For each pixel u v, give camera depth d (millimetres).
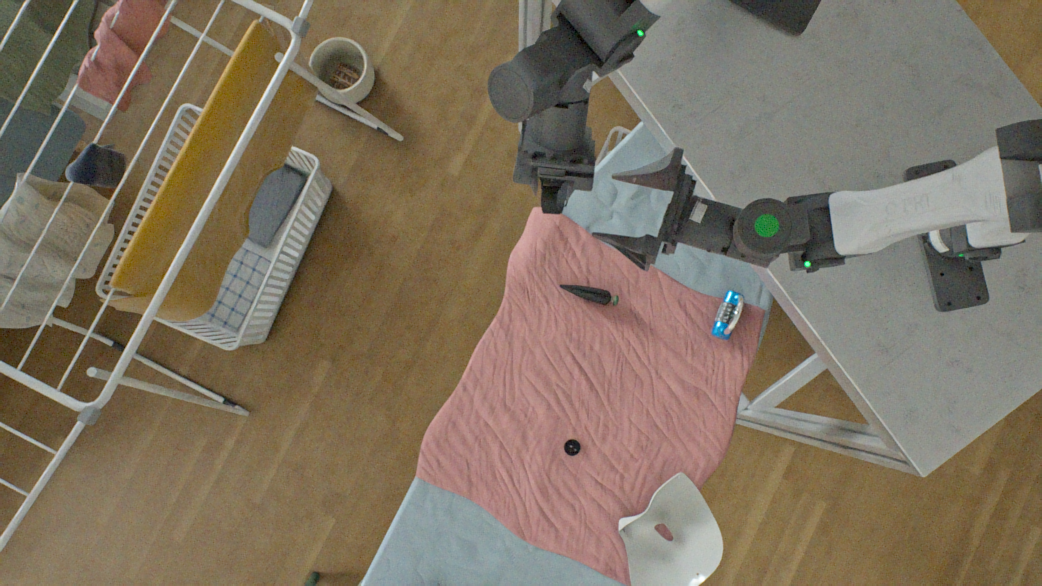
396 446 2010
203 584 1981
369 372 2026
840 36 1051
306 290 2043
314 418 2016
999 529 1995
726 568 1986
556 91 741
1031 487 2004
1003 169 646
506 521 1131
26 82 1333
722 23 1052
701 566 1098
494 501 1134
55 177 1907
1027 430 2016
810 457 2010
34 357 2028
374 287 2044
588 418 1144
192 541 1989
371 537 1991
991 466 2008
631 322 1156
